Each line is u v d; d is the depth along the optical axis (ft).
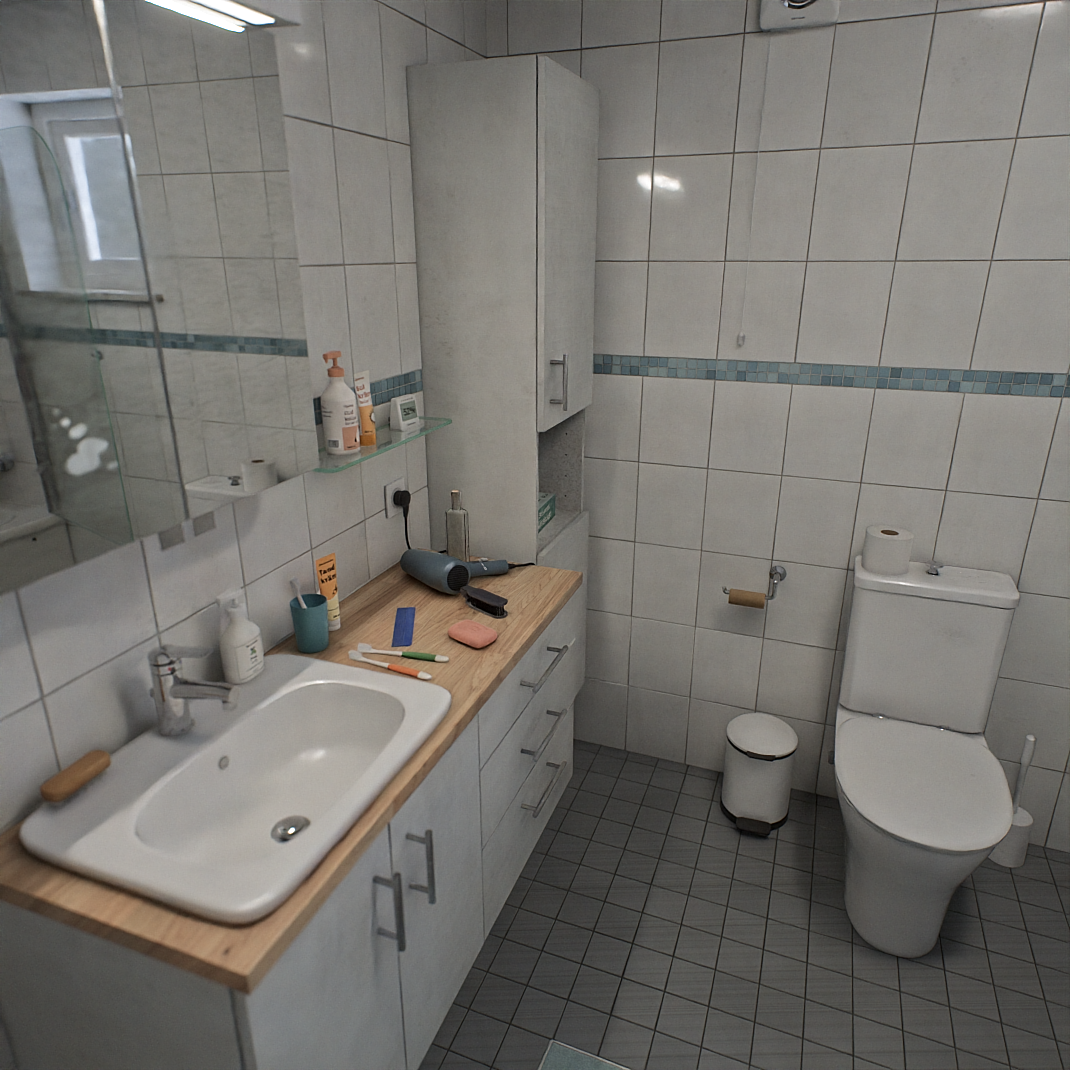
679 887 6.845
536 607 5.639
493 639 5.098
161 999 3.084
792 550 7.285
